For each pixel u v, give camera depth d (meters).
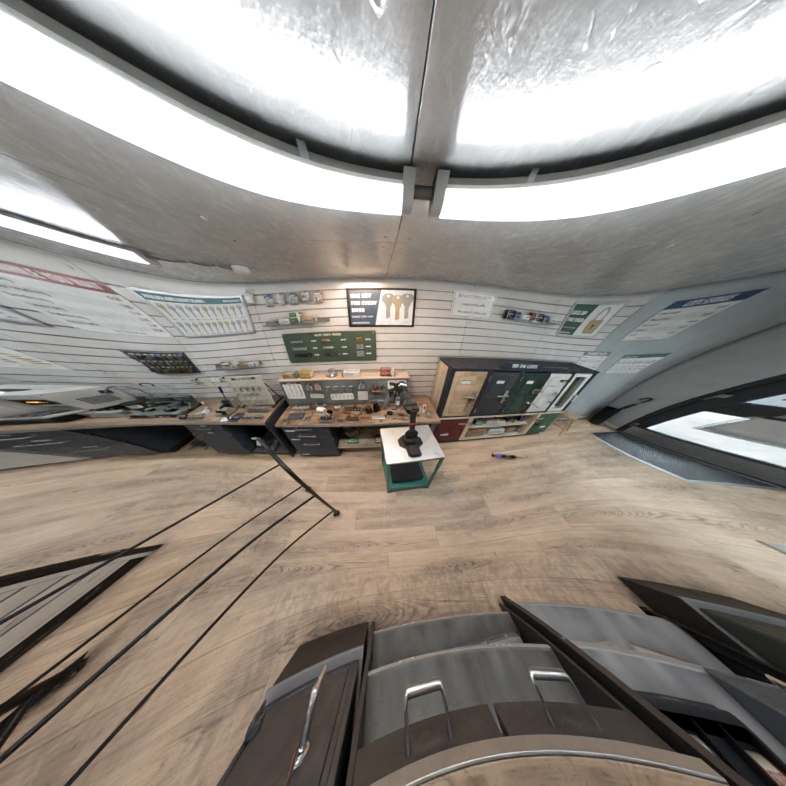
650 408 2.386
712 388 2.084
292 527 1.391
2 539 1.482
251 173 0.295
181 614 1.057
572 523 1.432
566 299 1.481
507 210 0.337
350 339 1.676
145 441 1.863
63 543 1.397
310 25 0.224
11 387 1.613
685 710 0.724
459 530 1.413
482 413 2.085
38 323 1.386
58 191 0.538
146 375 1.721
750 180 0.466
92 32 0.268
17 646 1.064
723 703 0.772
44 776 0.908
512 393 1.885
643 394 2.433
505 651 0.764
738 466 2.061
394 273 1.122
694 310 1.695
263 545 1.252
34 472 1.950
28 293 1.275
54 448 1.726
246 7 0.226
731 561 1.391
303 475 1.964
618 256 0.679
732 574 1.336
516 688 0.730
